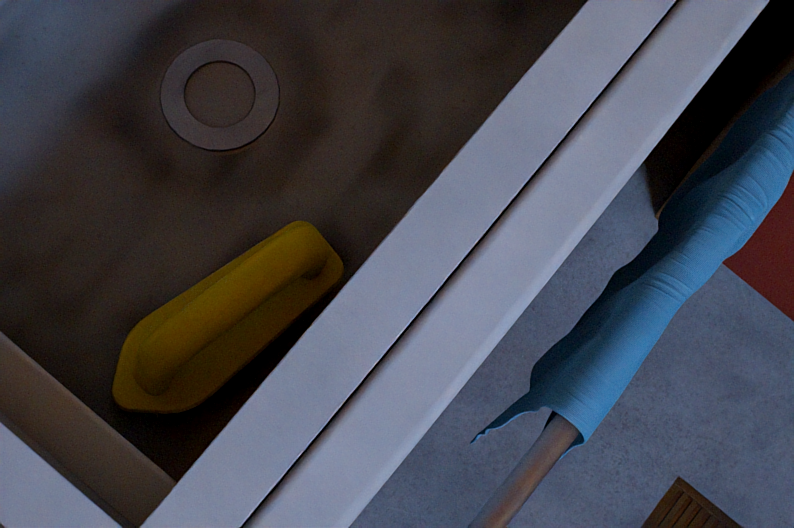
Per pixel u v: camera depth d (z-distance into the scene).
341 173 0.935
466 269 0.627
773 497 1.532
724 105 1.637
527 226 0.633
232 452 0.597
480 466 1.509
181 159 0.926
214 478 0.593
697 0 0.669
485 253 0.629
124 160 0.922
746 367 1.564
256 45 0.950
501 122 0.644
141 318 0.899
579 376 0.669
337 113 0.944
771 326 1.578
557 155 0.644
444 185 0.634
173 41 0.945
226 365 0.861
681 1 0.670
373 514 1.486
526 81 0.650
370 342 0.614
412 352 0.615
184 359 0.817
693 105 1.633
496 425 0.825
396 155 0.941
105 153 0.922
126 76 0.936
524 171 0.640
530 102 0.648
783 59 1.478
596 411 0.665
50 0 0.944
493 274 0.627
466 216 0.632
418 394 0.611
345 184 0.933
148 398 0.851
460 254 0.627
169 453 0.880
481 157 0.639
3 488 0.583
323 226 0.925
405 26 0.964
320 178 0.933
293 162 0.933
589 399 0.662
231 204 0.922
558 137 0.645
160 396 0.852
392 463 0.603
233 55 0.945
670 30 0.664
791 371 1.568
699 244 0.688
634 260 0.914
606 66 0.656
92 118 0.927
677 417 1.543
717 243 0.689
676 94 0.656
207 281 0.872
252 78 0.942
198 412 0.888
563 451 0.663
